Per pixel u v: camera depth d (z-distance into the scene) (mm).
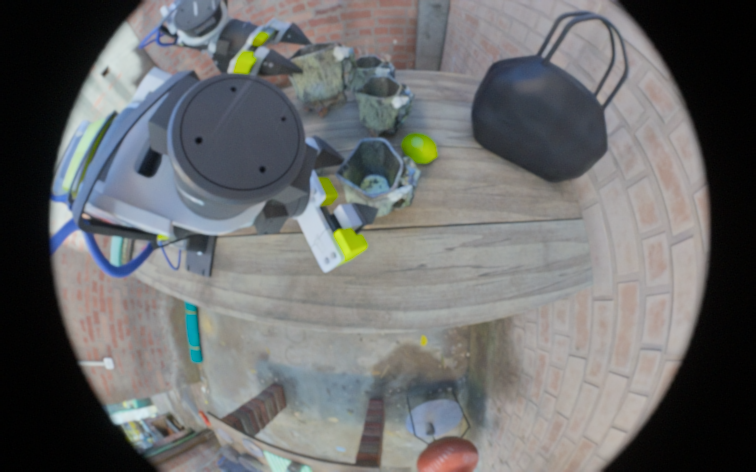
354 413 965
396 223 319
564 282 262
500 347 706
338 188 344
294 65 172
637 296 113
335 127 392
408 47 1083
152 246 54
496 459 317
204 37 69
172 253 333
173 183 52
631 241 154
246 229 334
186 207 58
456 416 751
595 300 251
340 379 1062
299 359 1113
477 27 511
